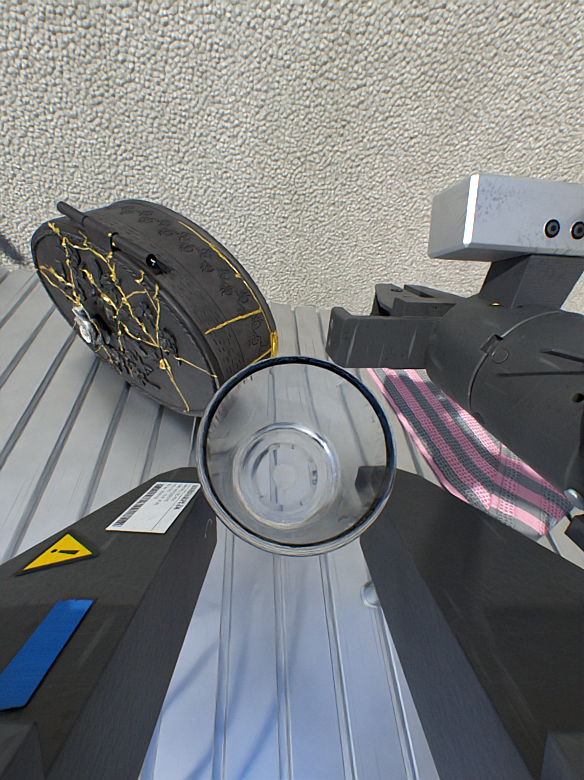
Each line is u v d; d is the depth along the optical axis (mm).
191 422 471
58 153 578
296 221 686
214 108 545
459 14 482
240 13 469
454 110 565
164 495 83
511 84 543
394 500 80
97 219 366
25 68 498
